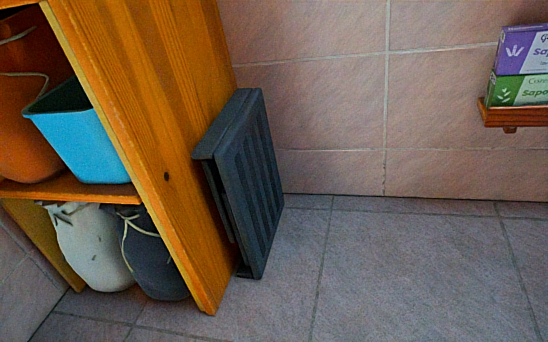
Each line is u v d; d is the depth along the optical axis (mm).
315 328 592
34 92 502
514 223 685
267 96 719
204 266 598
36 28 504
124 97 403
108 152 465
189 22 536
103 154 468
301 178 834
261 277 686
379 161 749
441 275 627
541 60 505
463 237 681
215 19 619
